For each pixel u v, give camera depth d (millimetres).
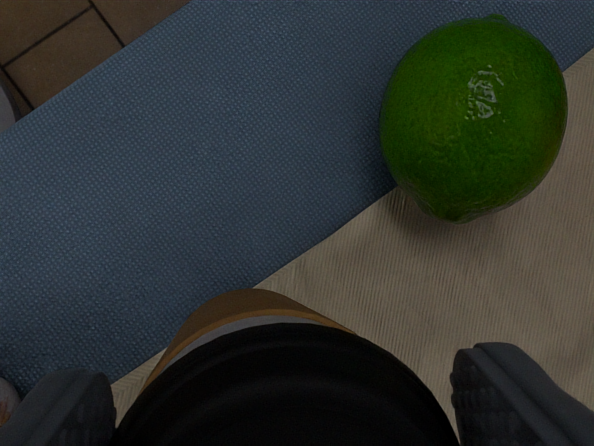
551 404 84
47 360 191
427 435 92
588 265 211
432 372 203
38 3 1096
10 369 190
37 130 196
